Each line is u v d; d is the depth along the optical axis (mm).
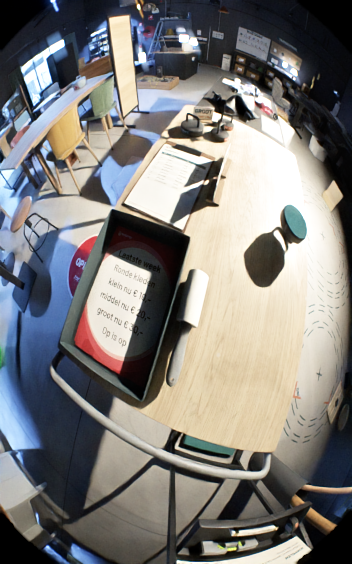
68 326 349
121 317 386
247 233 460
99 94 1159
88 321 381
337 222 1601
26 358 1071
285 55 1841
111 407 1031
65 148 1144
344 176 2151
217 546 148
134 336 375
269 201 503
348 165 2136
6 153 1626
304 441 865
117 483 824
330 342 1132
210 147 574
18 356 1063
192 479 864
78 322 382
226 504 751
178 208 475
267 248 449
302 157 1981
